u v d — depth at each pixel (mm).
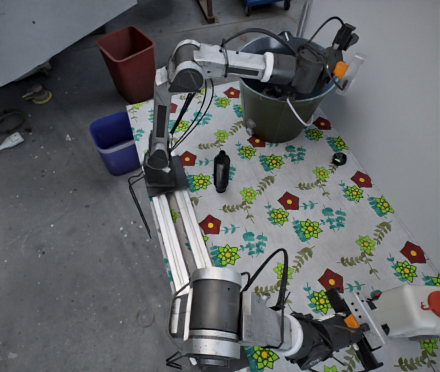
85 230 1741
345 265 850
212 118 1151
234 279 356
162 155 804
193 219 883
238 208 947
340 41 698
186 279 791
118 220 1774
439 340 750
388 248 876
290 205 952
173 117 1155
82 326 1473
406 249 874
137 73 2063
